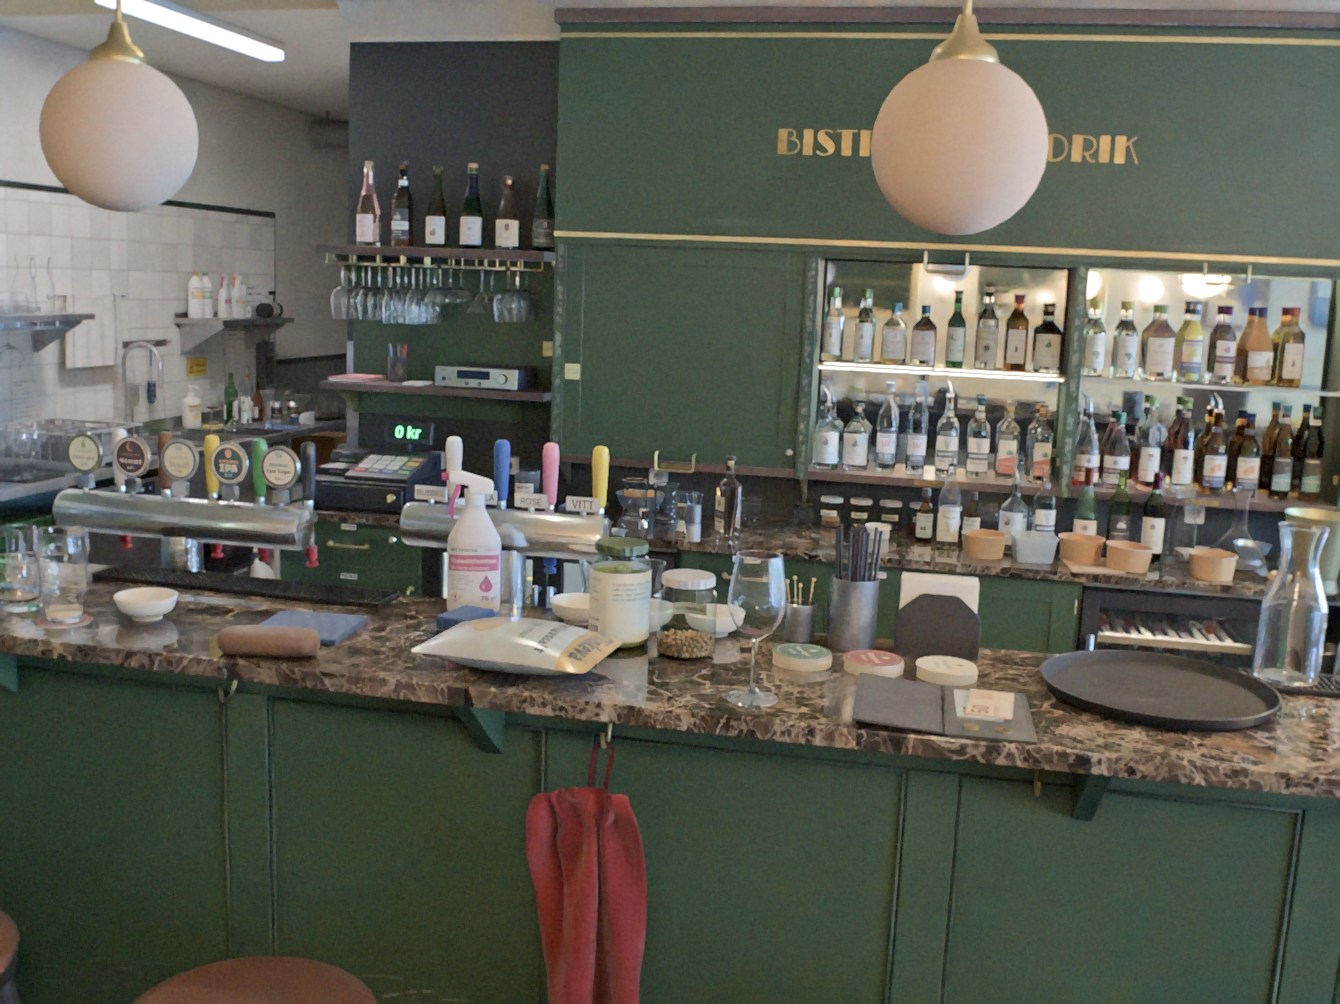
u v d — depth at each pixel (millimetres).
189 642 2053
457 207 4973
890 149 1812
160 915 2369
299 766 2259
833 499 4695
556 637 1951
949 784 2013
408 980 2277
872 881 2070
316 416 7854
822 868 2084
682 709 1830
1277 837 1926
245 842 2297
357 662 1987
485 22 4792
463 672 1960
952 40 1825
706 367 4674
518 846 2192
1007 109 1754
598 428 4792
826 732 1783
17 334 5809
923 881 2045
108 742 2336
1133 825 1969
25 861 2417
